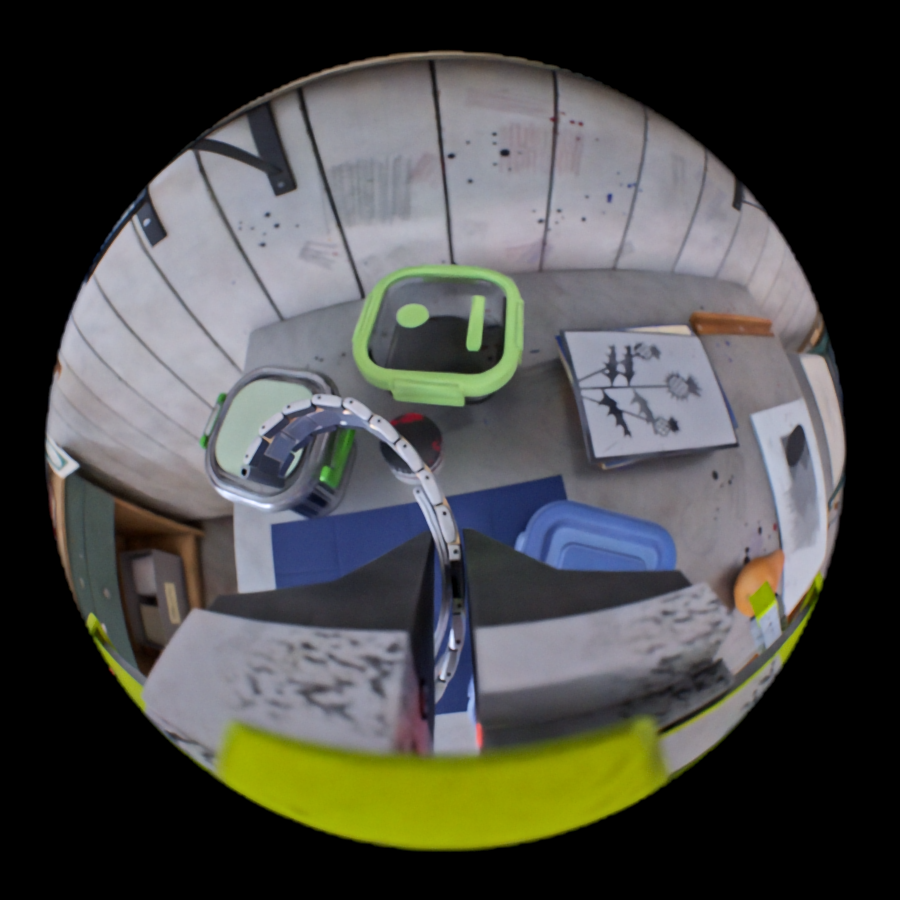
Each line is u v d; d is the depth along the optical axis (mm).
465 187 316
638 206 333
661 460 343
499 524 334
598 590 52
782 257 311
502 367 313
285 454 114
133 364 413
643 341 357
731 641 257
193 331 414
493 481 349
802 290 372
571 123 221
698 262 420
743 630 258
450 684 283
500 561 73
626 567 247
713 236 354
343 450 277
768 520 300
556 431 362
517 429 366
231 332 446
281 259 358
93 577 504
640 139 217
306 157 237
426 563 79
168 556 1044
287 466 119
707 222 328
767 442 329
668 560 242
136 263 249
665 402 329
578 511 263
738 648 250
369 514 345
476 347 323
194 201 223
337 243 361
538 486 344
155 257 263
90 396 411
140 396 496
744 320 387
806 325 525
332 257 379
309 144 221
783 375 369
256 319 439
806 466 307
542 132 240
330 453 277
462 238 388
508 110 212
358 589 61
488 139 253
